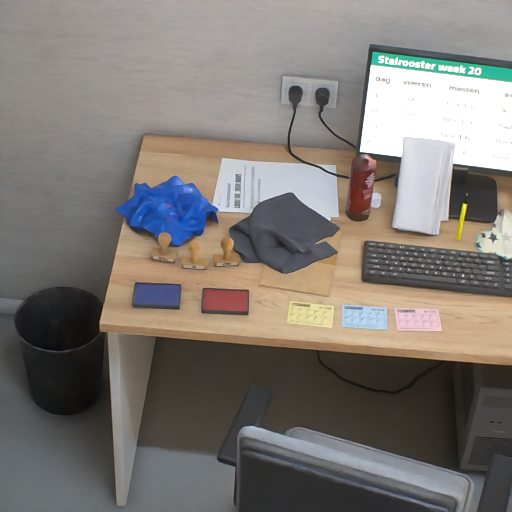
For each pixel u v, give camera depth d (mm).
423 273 2901
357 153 3074
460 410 3476
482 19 2997
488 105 2938
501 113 2946
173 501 3293
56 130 3319
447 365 3725
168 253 2916
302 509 2284
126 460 3207
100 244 3587
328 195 3135
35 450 3400
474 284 2880
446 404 3604
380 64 2912
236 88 3188
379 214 3090
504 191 3187
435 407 3593
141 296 2809
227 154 3250
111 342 2848
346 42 3071
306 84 3152
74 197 3474
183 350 3721
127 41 3114
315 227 3026
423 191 3006
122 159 3371
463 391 3452
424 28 3027
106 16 3069
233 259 2910
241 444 2256
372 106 2985
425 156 3003
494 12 2982
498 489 2535
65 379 3376
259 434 2226
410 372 3696
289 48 3095
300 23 3044
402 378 3675
